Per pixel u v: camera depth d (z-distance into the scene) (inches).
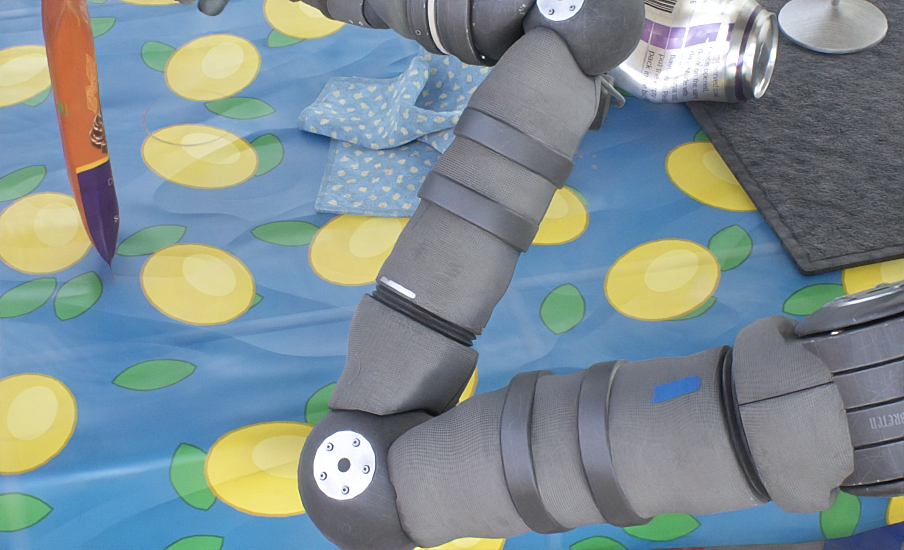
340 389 44.75
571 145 45.07
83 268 52.19
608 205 53.89
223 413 48.22
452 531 43.81
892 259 52.10
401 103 54.75
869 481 39.86
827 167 54.79
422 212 45.04
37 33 60.12
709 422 40.92
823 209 53.44
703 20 56.19
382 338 44.38
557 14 44.47
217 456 47.52
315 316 50.74
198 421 48.03
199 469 47.56
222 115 57.02
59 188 54.64
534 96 44.47
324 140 56.12
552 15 44.52
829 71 57.99
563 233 53.05
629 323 50.45
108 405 48.46
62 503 47.23
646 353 49.63
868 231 52.75
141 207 54.00
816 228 52.86
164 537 48.37
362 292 51.40
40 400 48.60
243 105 57.37
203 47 59.51
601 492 42.02
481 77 55.52
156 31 60.14
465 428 43.10
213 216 53.69
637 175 54.83
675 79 56.26
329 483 43.97
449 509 43.27
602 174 54.87
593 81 45.49
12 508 46.99
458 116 54.27
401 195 53.99
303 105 57.35
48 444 47.50
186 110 57.20
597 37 44.50
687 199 54.05
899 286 40.27
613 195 54.20
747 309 50.78
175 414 48.21
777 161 55.00
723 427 40.85
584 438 41.87
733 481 41.11
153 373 49.27
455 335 44.75
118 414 48.23
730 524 51.79
